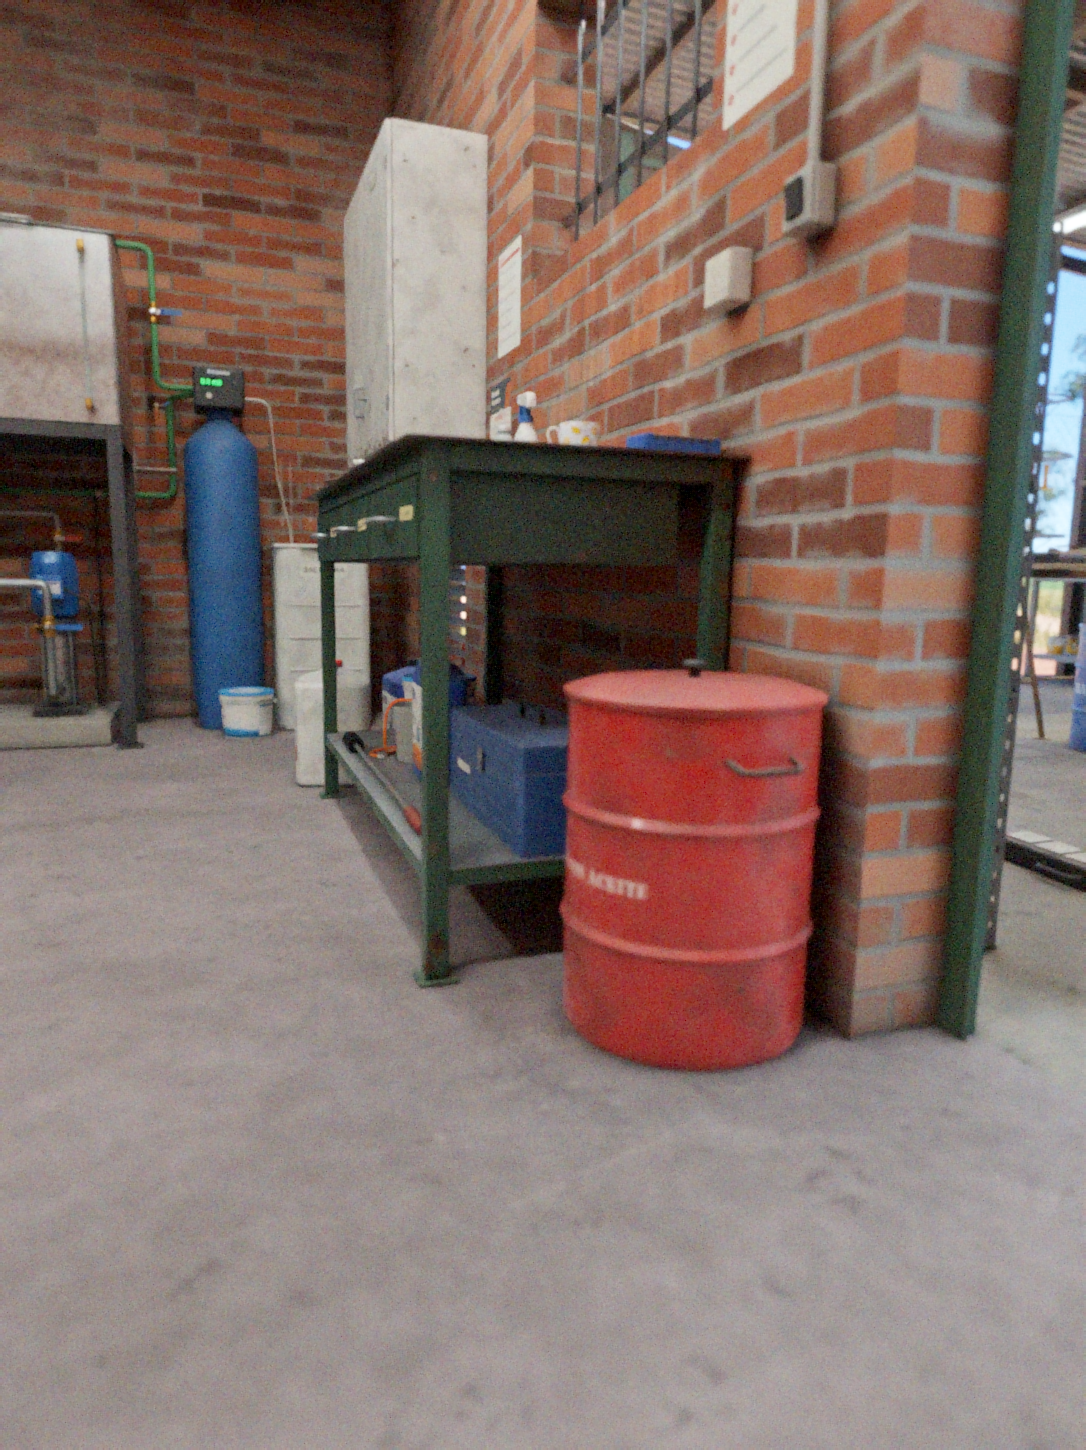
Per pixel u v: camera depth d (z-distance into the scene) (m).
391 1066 1.332
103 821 2.577
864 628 1.360
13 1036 1.398
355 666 4.153
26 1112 1.205
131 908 1.927
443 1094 1.263
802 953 1.399
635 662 2.087
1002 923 1.929
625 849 1.313
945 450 1.318
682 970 1.306
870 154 1.310
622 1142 1.163
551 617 2.578
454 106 3.299
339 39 4.159
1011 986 1.630
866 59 1.310
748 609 1.647
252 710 3.828
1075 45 4.174
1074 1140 1.184
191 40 3.967
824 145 1.403
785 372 1.517
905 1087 1.301
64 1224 1.002
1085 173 5.316
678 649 1.895
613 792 1.315
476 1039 1.413
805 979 1.529
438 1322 0.880
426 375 3.004
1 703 4.107
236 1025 1.443
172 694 4.341
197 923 1.853
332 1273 0.939
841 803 1.425
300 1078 1.296
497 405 2.957
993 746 1.381
